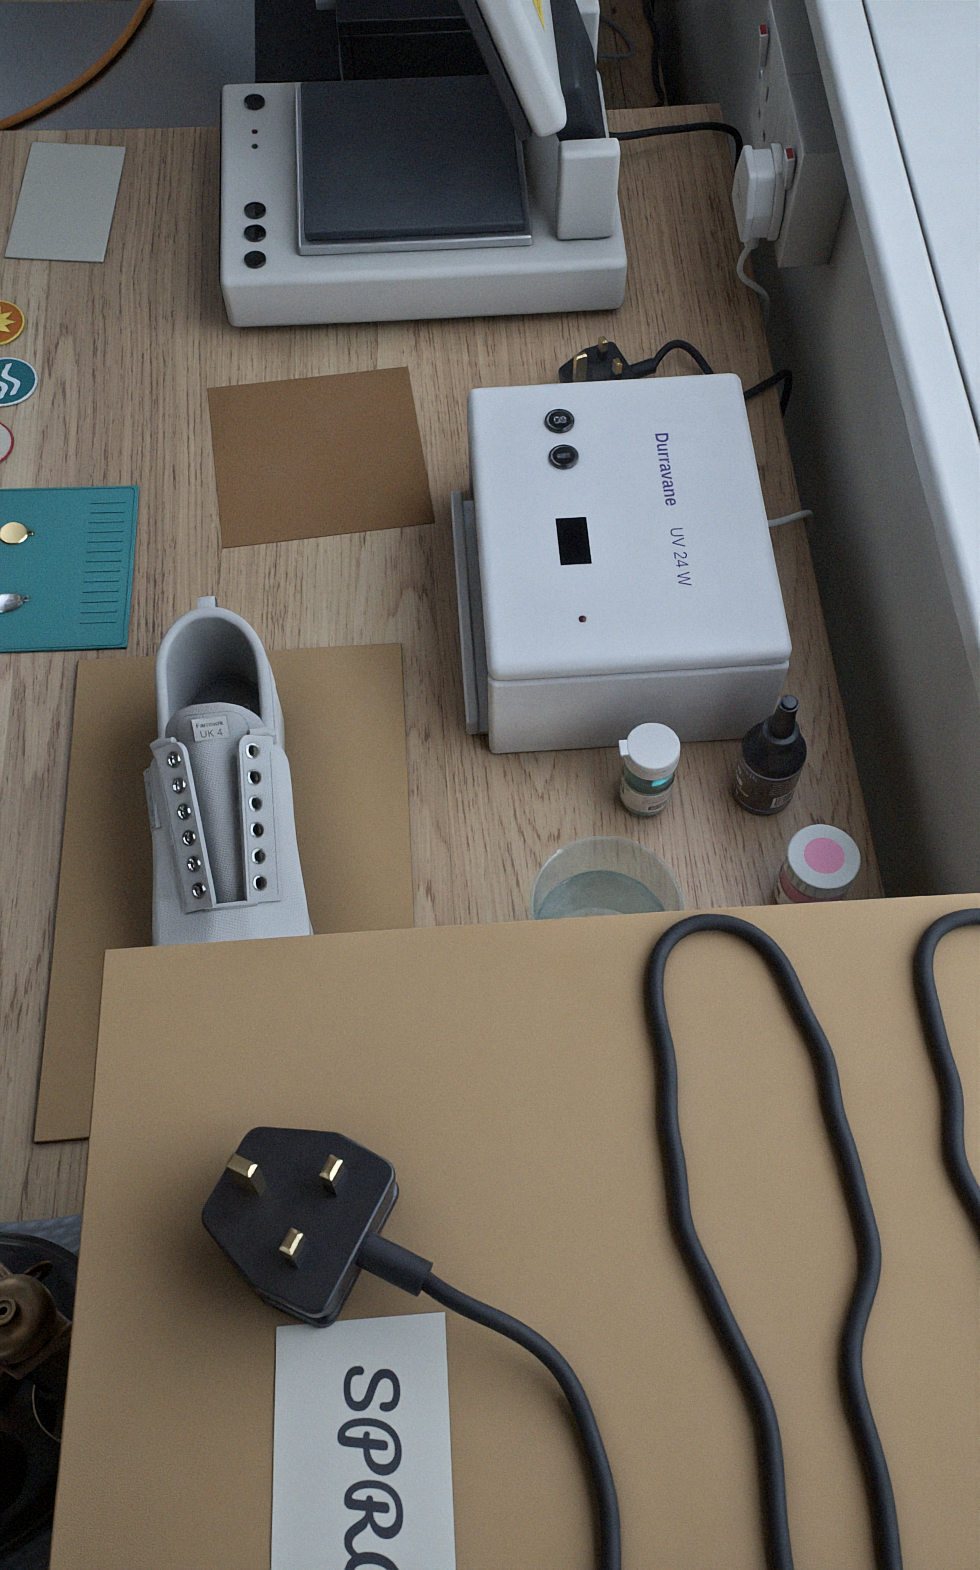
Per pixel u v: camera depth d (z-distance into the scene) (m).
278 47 1.329
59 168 1.132
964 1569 0.415
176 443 1.006
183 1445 0.430
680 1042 0.486
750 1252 0.454
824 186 0.951
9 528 0.966
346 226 1.012
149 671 0.912
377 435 1.010
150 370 1.038
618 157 0.975
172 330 1.056
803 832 0.802
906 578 0.874
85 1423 0.433
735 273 1.084
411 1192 0.463
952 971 0.499
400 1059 0.483
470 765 0.883
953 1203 0.462
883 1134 0.472
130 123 1.347
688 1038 0.487
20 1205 0.759
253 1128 0.448
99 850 0.852
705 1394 0.435
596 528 0.851
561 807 0.869
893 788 0.923
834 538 1.024
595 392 0.901
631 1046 0.486
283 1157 0.443
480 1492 0.423
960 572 0.707
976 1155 0.469
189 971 0.499
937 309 0.787
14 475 0.992
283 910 0.783
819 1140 0.471
